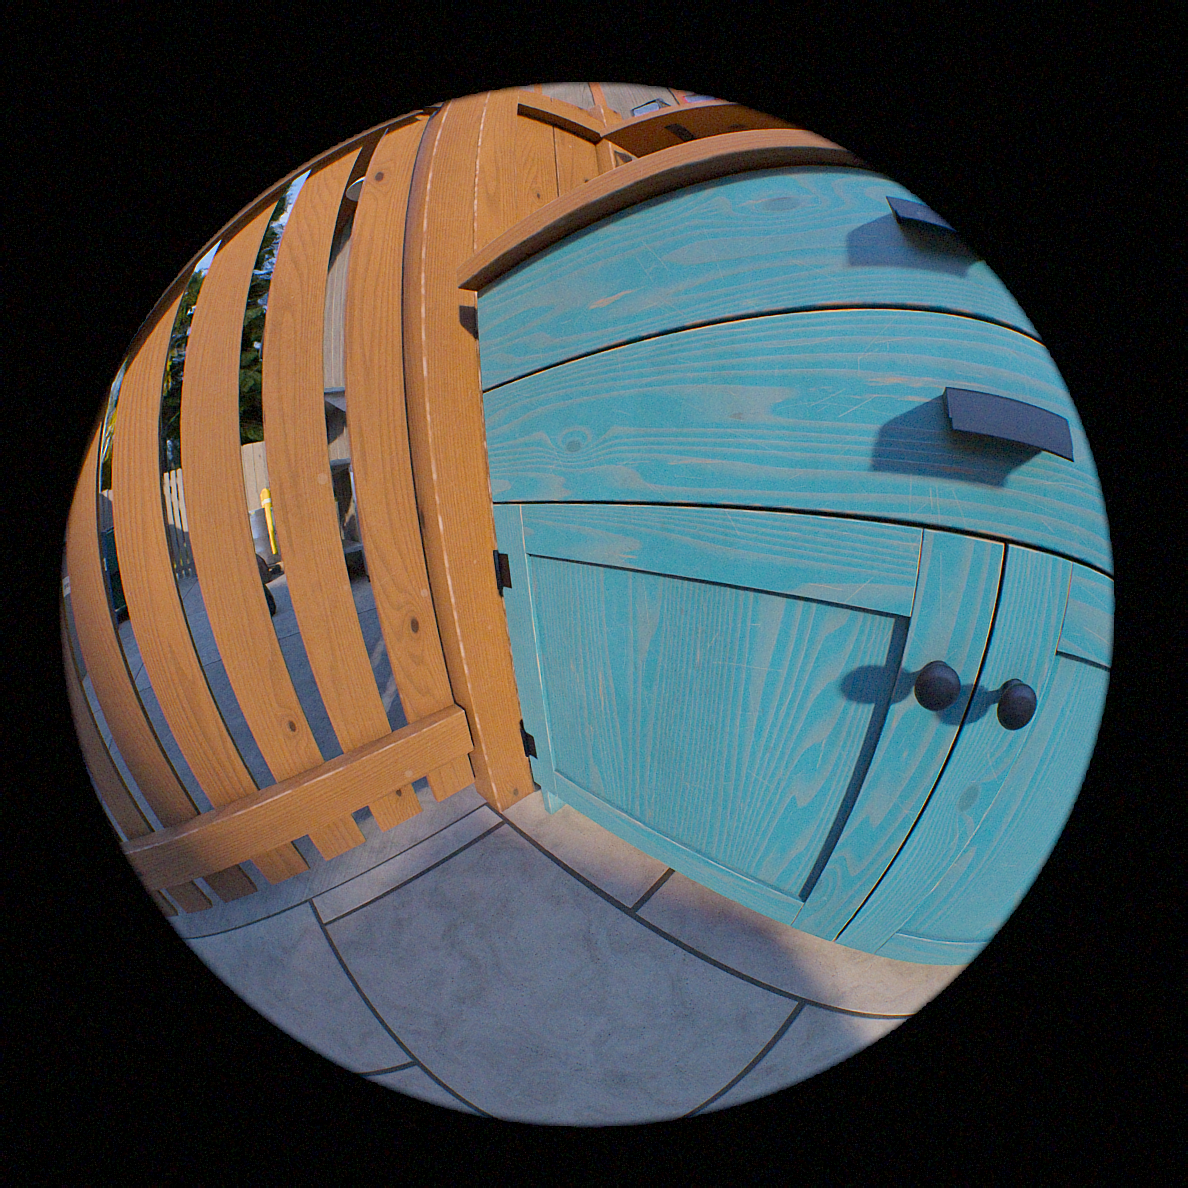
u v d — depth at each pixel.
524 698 0.608
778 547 0.284
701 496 0.317
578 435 0.387
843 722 0.286
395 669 0.575
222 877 0.357
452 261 0.444
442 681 0.639
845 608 0.266
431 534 0.570
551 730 0.595
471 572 0.595
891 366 0.185
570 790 0.599
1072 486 0.107
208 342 0.273
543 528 0.465
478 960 0.426
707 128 0.363
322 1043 0.194
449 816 0.715
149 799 0.278
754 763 0.359
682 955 0.423
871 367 0.195
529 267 0.357
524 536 0.494
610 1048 0.288
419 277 0.427
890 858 0.260
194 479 0.320
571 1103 0.190
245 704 0.410
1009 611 0.170
